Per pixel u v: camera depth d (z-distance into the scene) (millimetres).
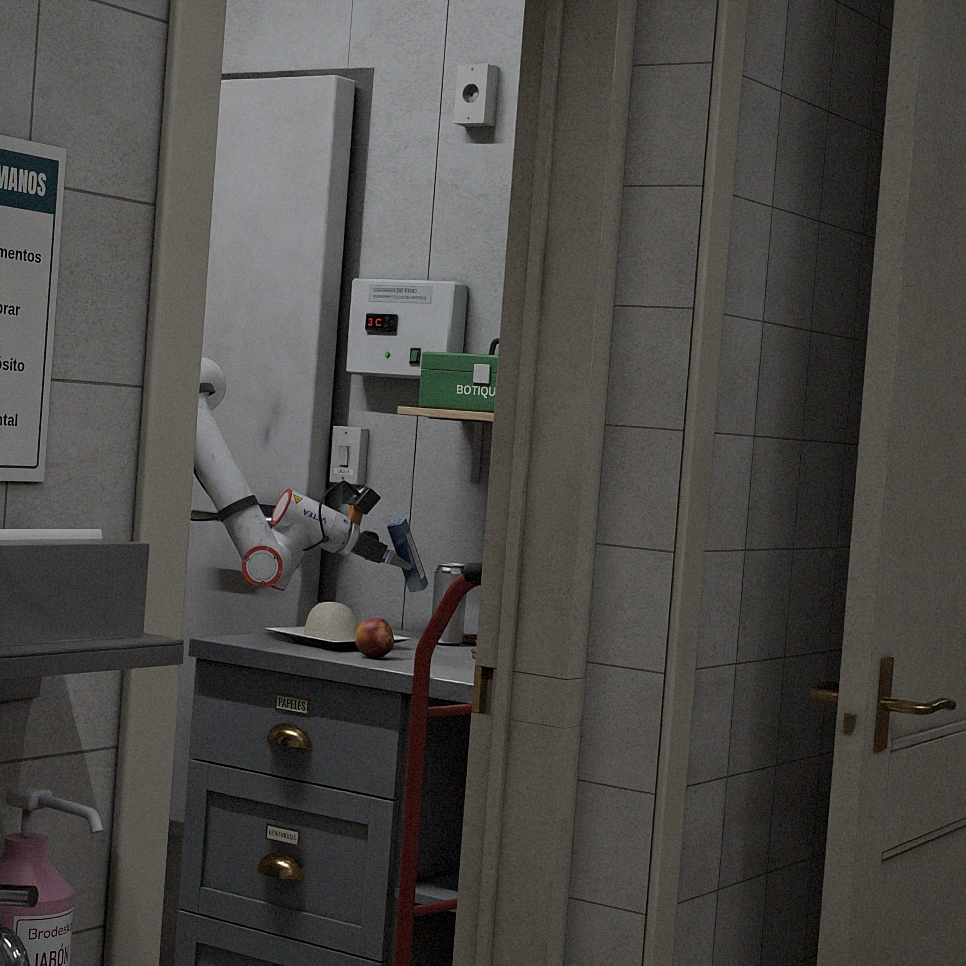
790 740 2793
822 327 2771
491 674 2567
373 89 4217
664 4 2475
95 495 1617
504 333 2544
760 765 2717
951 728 2831
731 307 2535
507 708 2524
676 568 2454
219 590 4318
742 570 2622
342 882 3553
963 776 2884
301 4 4328
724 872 2650
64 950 1496
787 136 2631
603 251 2475
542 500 2509
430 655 2843
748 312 2576
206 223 1681
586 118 2482
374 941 3502
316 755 3579
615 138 2477
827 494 2831
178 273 1658
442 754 3581
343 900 3551
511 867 2527
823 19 2694
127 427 1642
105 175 1598
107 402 1620
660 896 2471
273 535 3850
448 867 3627
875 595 2516
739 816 2674
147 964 1694
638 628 2482
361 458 4195
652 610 2472
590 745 2518
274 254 4248
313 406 4188
